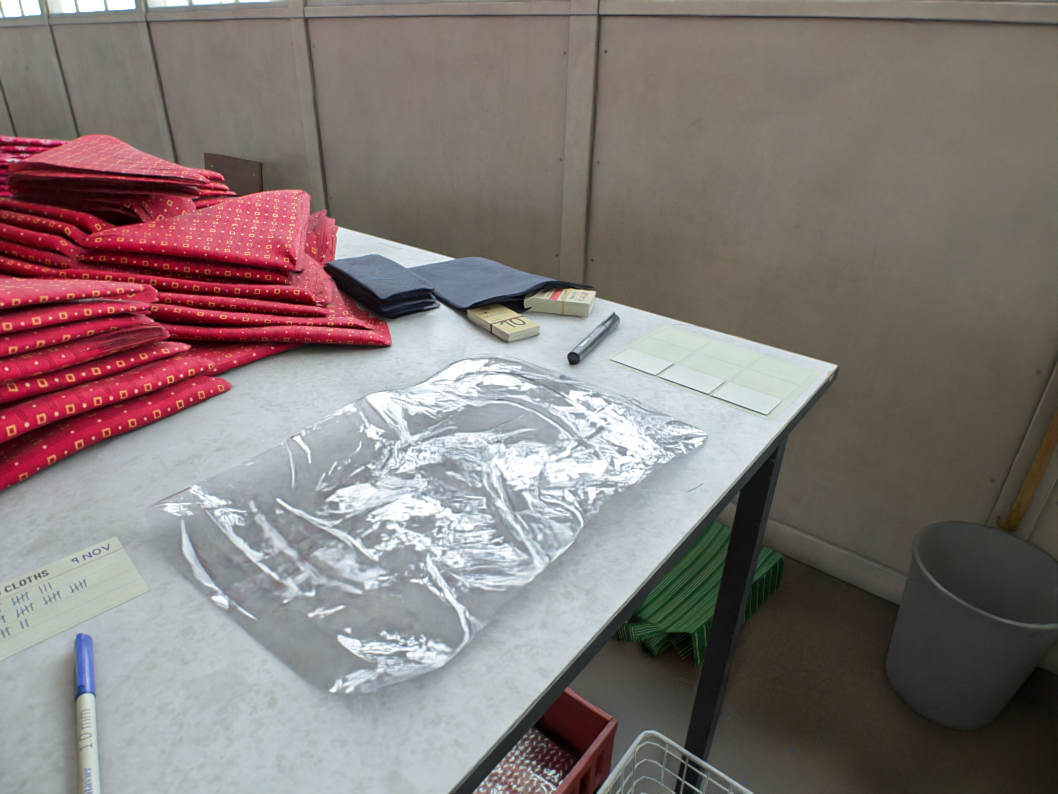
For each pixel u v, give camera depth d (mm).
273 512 525
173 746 349
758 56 1406
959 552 1435
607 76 1639
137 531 501
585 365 771
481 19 1807
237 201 938
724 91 1478
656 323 889
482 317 861
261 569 469
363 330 803
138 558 475
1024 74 1141
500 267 1055
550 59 1721
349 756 348
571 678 411
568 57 1672
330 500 540
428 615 435
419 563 478
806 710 1386
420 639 418
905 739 1327
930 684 1328
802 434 1662
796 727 1351
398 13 1969
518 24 1741
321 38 2230
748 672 1470
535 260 2000
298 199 1006
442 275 1025
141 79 3108
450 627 427
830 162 1395
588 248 1864
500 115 1885
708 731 961
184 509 526
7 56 4098
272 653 405
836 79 1330
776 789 1235
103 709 367
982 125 1207
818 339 1550
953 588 1470
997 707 1305
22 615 424
